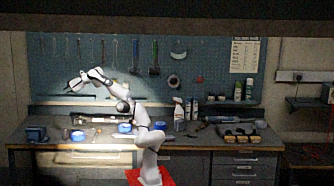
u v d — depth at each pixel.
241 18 1.451
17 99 3.972
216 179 3.582
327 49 3.928
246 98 3.939
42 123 3.795
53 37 3.762
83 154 4.186
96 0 1.409
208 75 3.935
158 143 3.015
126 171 3.214
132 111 3.072
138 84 3.937
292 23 1.491
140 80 3.925
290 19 1.461
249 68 3.925
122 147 3.414
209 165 3.551
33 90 3.918
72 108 3.999
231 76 3.946
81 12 1.420
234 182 3.591
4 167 4.196
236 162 3.528
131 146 3.414
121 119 3.776
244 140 3.485
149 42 3.811
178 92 3.978
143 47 3.823
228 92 3.998
